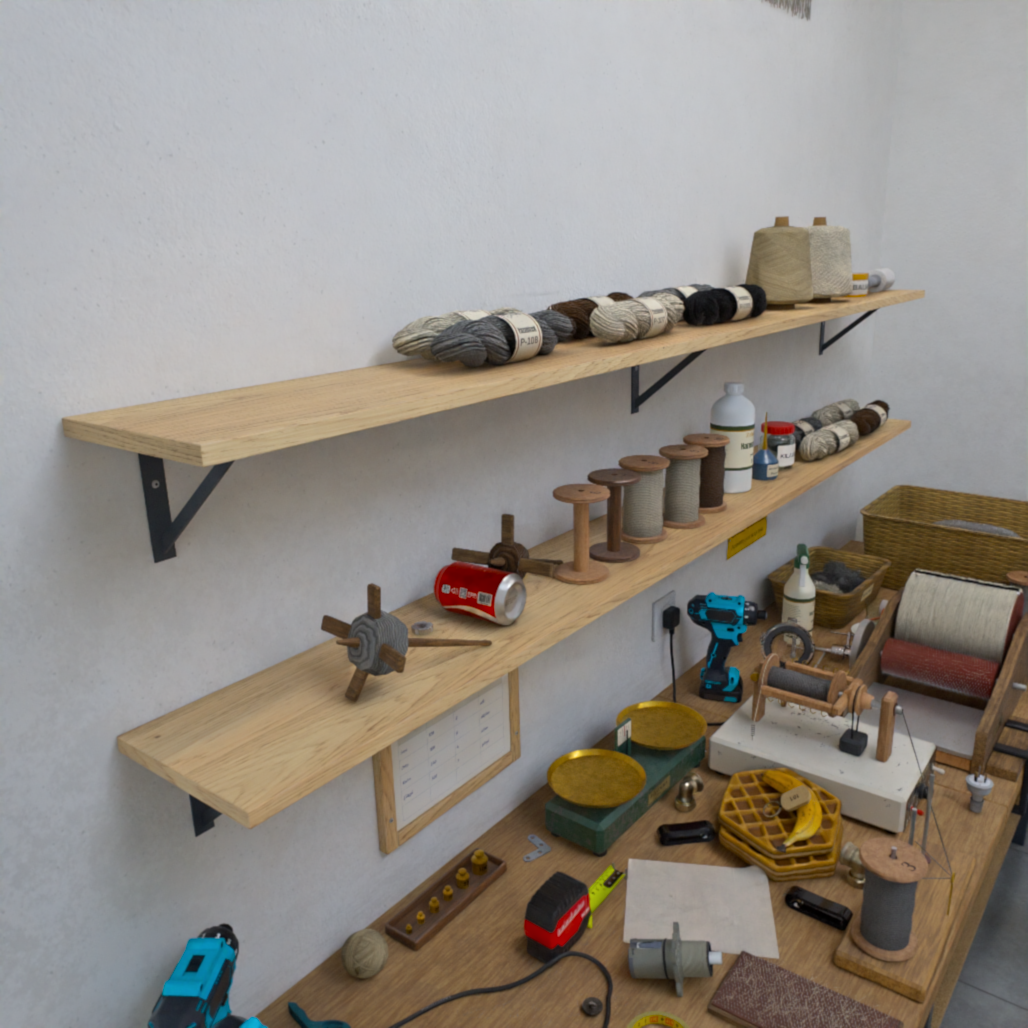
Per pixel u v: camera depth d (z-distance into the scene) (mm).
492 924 1241
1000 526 2442
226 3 866
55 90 758
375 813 1224
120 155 809
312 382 966
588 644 1604
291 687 983
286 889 1115
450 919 1246
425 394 871
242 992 1085
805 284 1691
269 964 1113
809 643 1691
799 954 1176
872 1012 1070
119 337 835
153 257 849
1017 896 2394
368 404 825
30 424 785
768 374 2050
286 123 940
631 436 1607
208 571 952
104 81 788
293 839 1111
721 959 1112
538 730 1518
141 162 825
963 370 2490
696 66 1581
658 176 1539
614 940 1208
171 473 900
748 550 2123
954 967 1915
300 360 1003
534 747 1516
